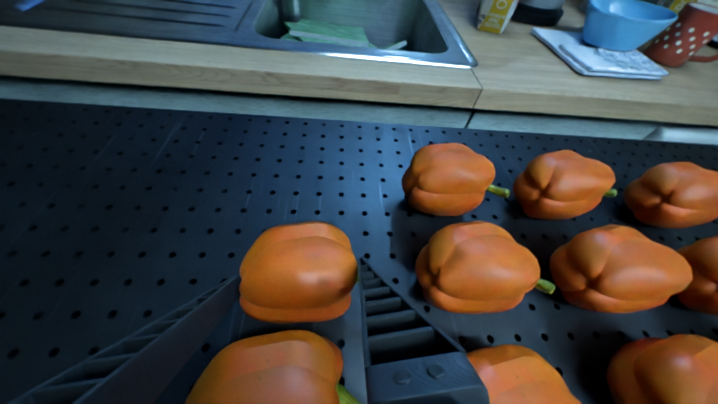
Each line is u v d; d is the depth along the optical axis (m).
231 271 0.227
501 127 0.500
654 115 0.468
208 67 0.363
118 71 0.362
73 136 0.299
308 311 0.168
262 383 0.126
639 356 0.178
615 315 0.240
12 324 0.187
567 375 0.206
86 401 0.079
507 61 0.480
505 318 0.228
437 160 0.236
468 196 0.243
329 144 0.338
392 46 0.578
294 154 0.320
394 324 0.101
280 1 0.643
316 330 0.206
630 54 0.524
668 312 0.248
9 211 0.238
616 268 0.193
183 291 0.213
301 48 0.414
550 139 0.399
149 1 0.478
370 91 0.404
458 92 0.413
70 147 0.289
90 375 0.099
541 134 0.404
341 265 0.166
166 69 0.363
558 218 0.277
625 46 0.510
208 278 0.221
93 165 0.278
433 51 0.559
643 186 0.290
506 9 0.518
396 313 0.101
